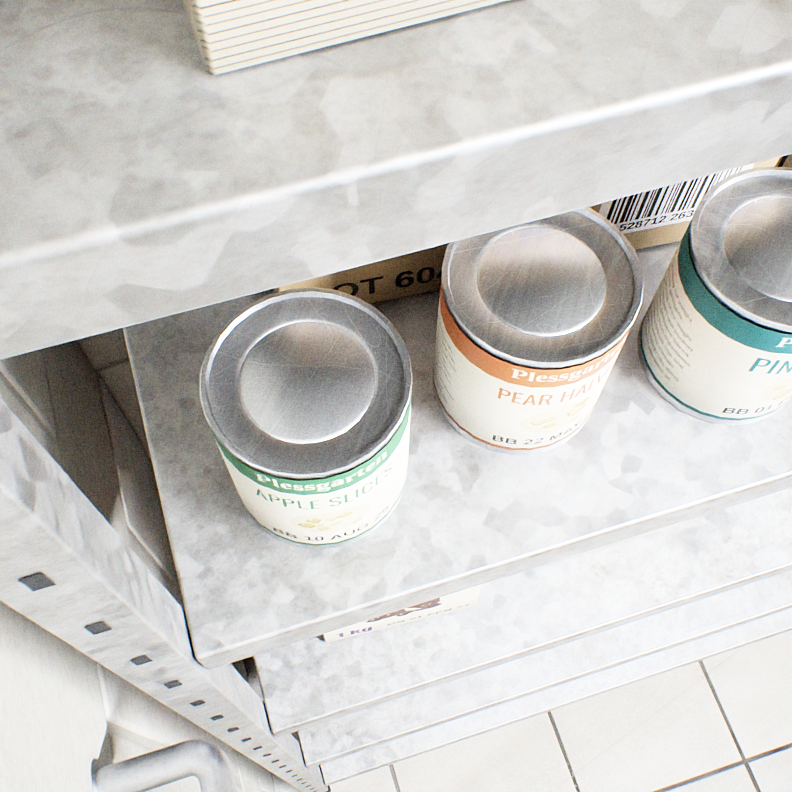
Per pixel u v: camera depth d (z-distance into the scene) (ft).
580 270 1.575
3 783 1.433
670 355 1.781
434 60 0.659
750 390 1.724
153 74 0.653
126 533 3.032
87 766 1.885
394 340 1.512
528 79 0.652
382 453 1.462
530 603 2.921
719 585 2.947
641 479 1.812
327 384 1.480
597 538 1.784
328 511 1.562
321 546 1.738
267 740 2.788
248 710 2.337
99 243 0.599
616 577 2.957
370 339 1.516
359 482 1.496
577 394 1.627
